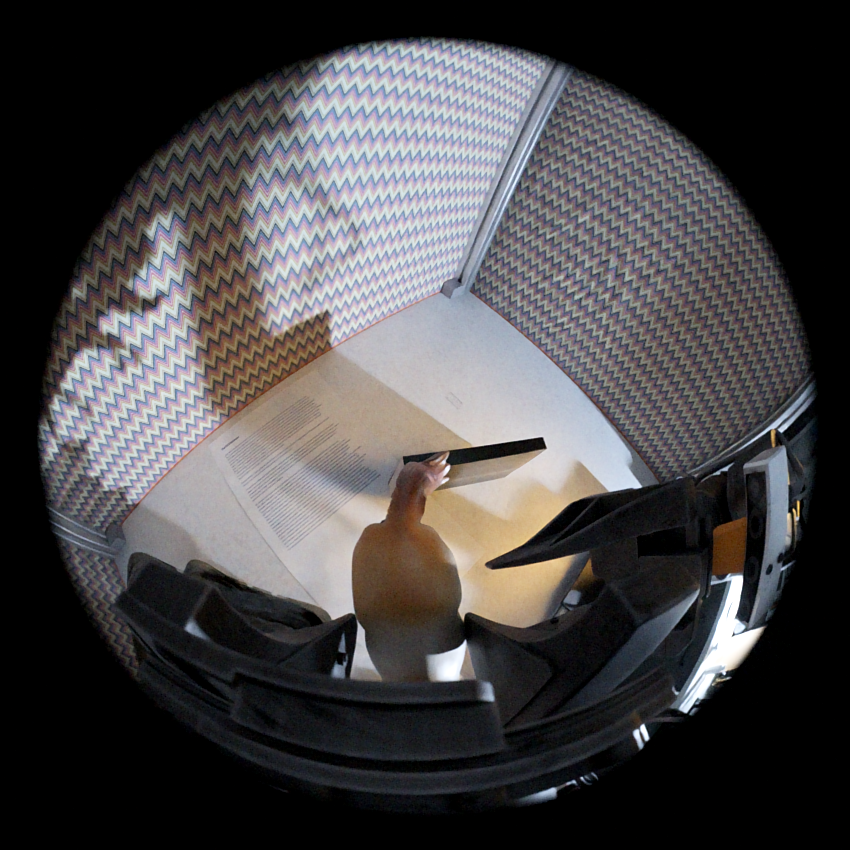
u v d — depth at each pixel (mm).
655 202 286
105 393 188
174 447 377
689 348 421
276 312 393
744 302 245
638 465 653
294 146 181
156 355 248
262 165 177
